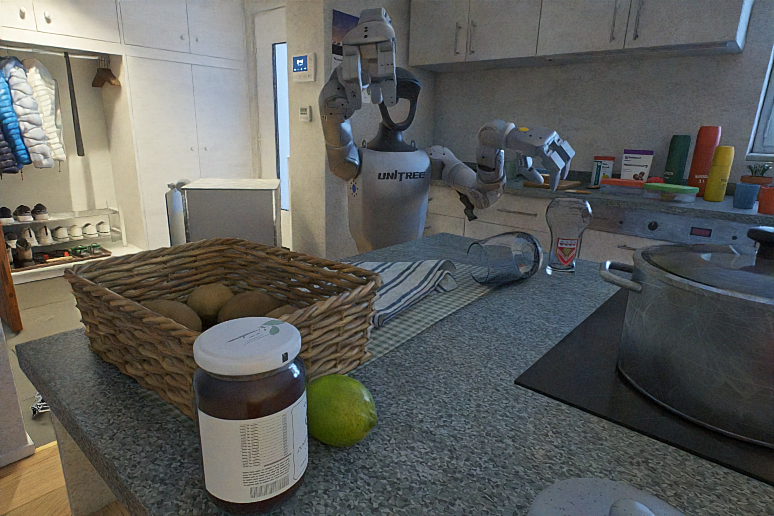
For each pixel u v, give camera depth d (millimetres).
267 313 527
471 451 379
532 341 582
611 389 470
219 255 653
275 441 286
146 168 3841
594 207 1974
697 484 350
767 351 366
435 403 444
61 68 3705
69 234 3827
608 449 386
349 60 725
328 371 456
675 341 417
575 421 422
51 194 3828
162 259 586
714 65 2082
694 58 2125
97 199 4096
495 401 450
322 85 2348
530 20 2234
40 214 3557
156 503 318
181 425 401
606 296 752
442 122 3070
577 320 652
